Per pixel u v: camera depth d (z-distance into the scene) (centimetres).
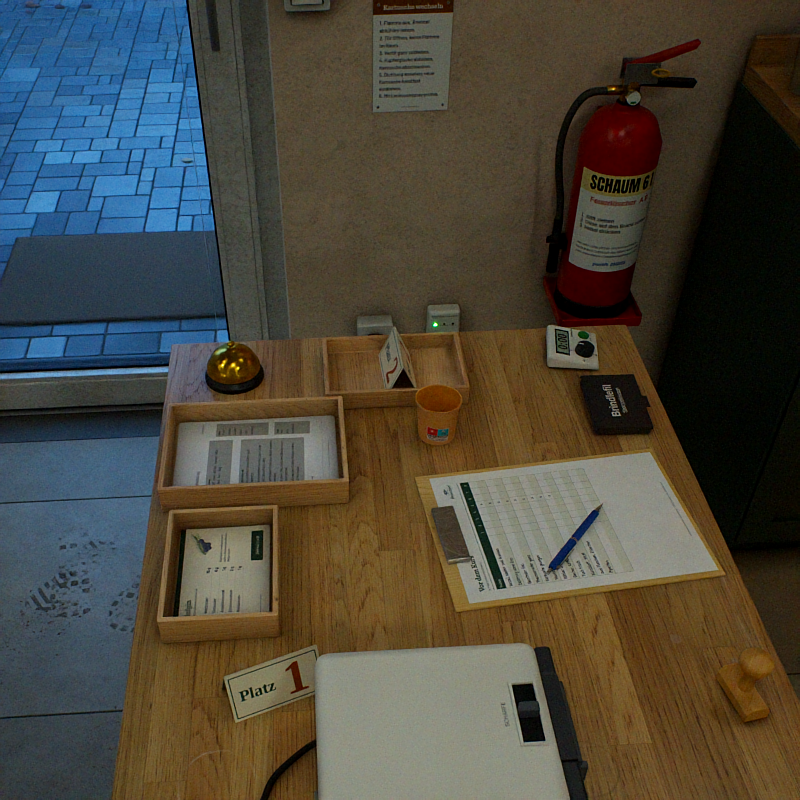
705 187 209.1
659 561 114.6
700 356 216.8
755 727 98.8
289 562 115.4
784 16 185.5
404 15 180.7
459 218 210.5
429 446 130.3
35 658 198.2
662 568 113.8
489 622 108.7
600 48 187.4
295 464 126.1
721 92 194.9
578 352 141.7
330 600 111.2
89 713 188.8
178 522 117.2
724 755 96.5
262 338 243.8
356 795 82.4
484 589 111.7
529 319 230.1
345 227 210.3
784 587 210.1
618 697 101.5
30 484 235.5
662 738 97.9
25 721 187.5
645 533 117.9
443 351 145.0
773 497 196.5
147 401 255.3
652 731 98.5
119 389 252.0
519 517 120.0
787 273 175.8
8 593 210.7
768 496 196.2
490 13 181.7
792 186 172.6
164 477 121.3
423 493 123.3
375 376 140.7
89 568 215.7
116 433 249.0
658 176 206.6
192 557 114.3
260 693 99.6
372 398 135.0
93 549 219.8
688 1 182.5
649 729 98.7
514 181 205.3
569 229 200.7
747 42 188.4
